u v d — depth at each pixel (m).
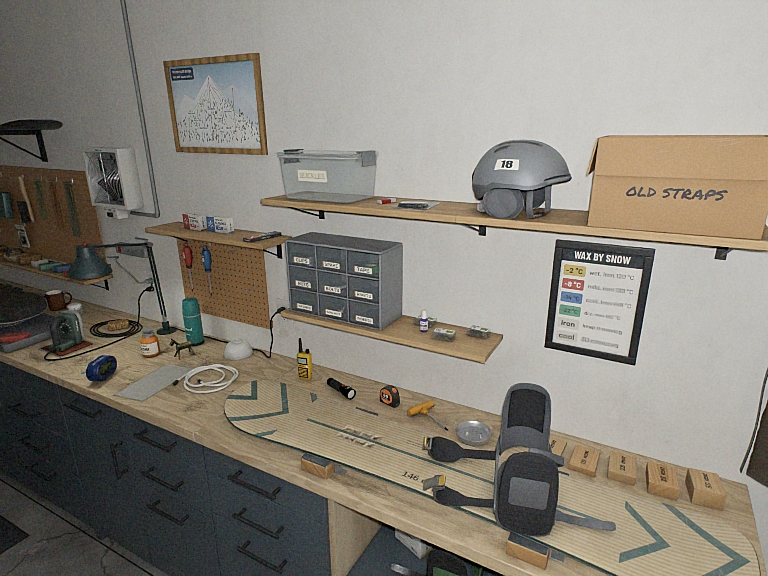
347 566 1.552
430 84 1.468
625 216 1.102
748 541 1.061
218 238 1.864
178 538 1.884
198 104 1.935
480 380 1.672
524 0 1.285
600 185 1.108
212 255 2.124
